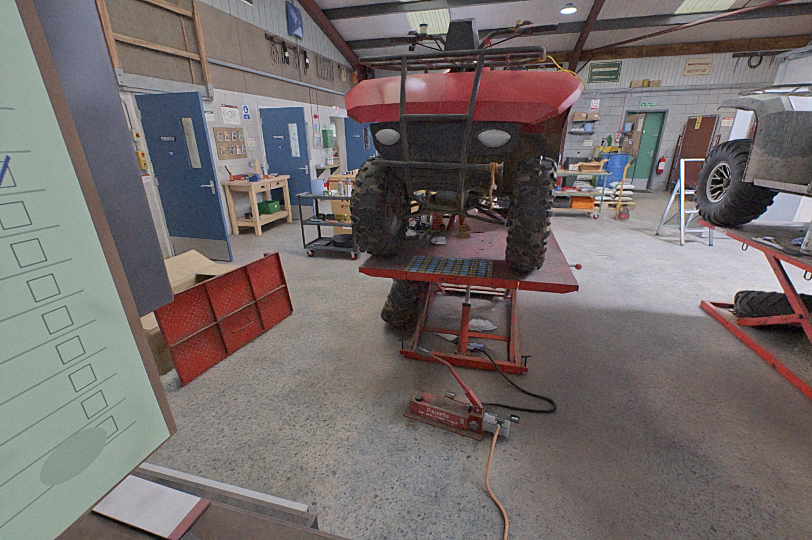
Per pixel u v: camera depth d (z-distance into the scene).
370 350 2.759
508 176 2.247
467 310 2.657
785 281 2.498
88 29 0.182
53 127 0.161
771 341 2.800
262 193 6.847
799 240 2.368
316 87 8.427
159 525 0.639
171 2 4.700
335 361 2.630
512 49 1.388
